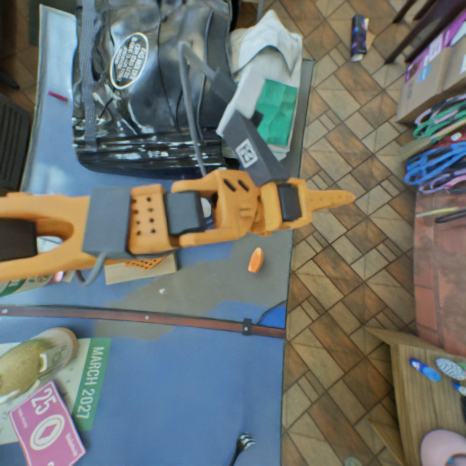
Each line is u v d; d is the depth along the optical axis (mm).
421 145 1177
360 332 1247
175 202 128
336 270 1286
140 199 124
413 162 1364
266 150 135
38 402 356
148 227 122
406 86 1372
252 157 138
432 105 1259
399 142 1379
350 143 1380
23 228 139
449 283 1114
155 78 306
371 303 1265
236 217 141
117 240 116
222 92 133
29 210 130
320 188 1346
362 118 1398
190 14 309
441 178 1150
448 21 1256
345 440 1191
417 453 953
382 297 1270
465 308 1055
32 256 144
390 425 1197
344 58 1441
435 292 1169
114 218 119
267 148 136
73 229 181
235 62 330
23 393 312
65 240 184
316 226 1317
